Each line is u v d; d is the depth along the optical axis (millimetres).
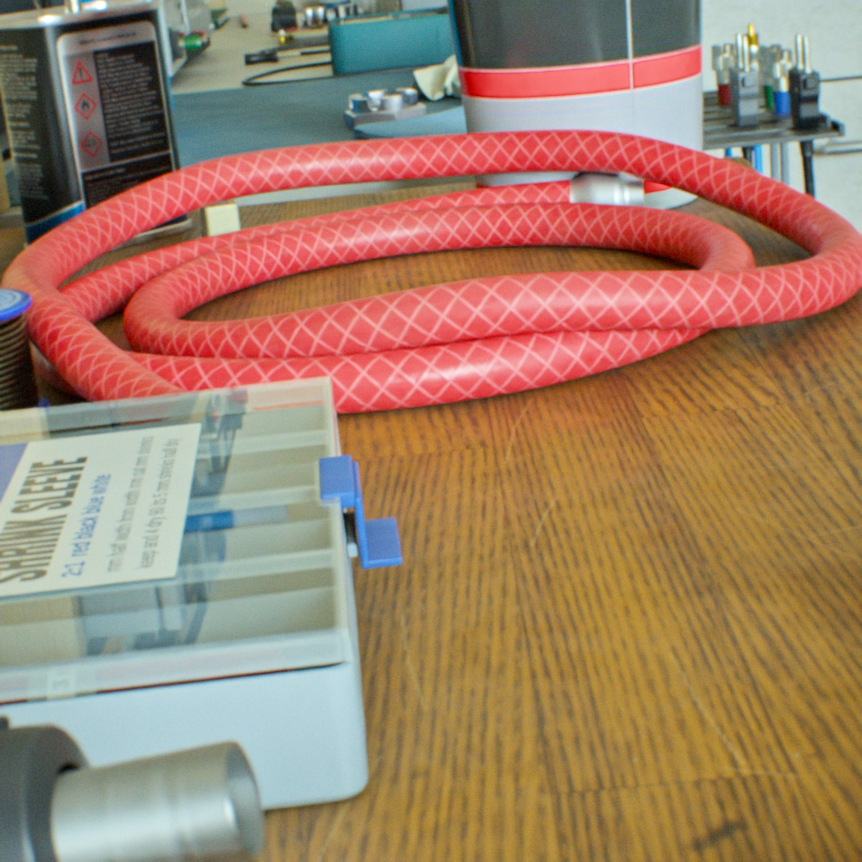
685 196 822
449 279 725
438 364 550
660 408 534
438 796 326
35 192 847
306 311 569
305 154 790
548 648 382
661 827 308
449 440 525
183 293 693
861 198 1797
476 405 555
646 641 380
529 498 471
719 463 482
